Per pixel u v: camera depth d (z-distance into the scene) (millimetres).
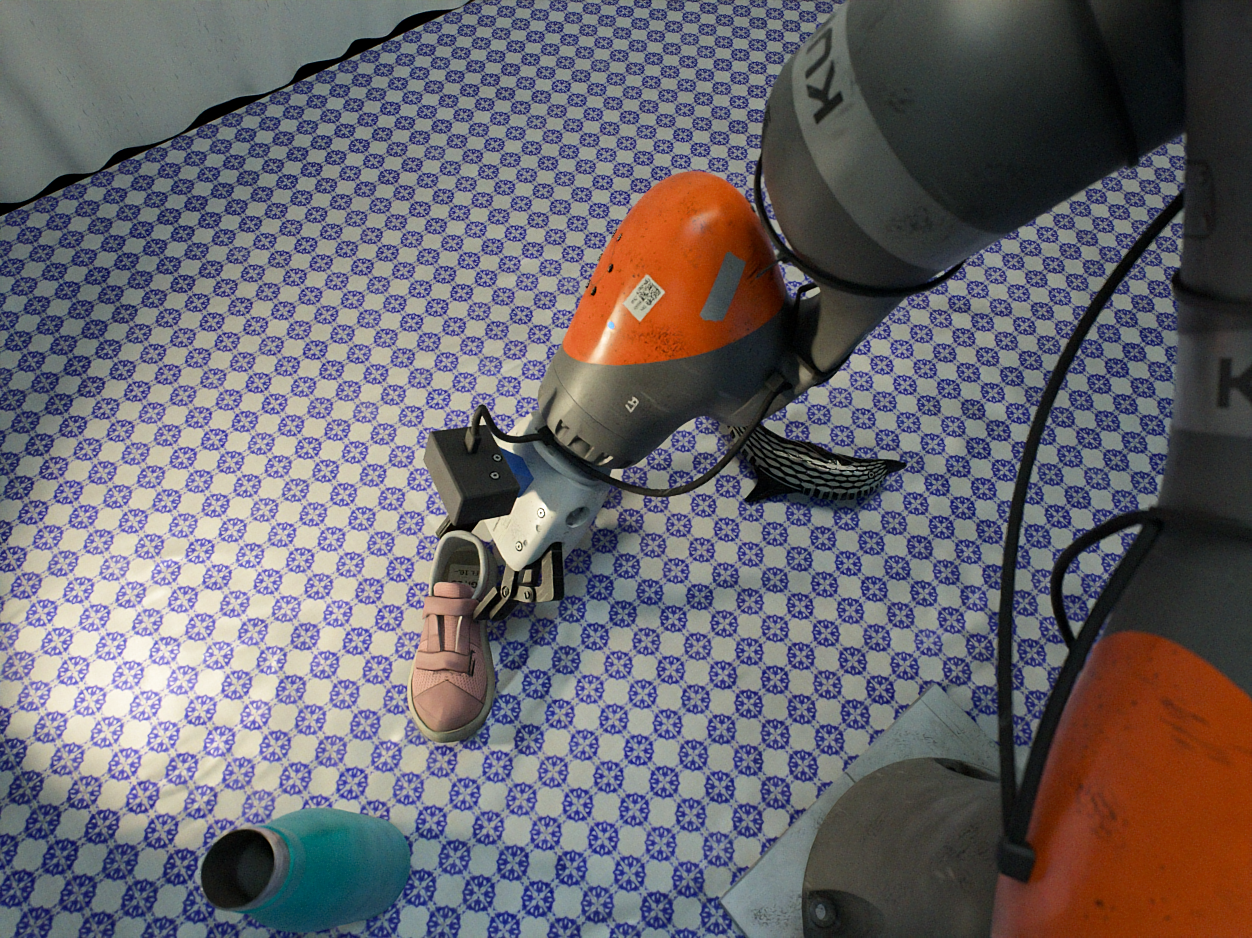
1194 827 237
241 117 984
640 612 720
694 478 783
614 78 1041
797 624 720
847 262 388
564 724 674
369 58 1041
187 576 721
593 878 623
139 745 656
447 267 891
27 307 846
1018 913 286
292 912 439
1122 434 823
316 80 1018
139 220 905
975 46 309
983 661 711
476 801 645
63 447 774
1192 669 252
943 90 317
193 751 655
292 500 758
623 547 748
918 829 528
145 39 879
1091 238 943
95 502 750
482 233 915
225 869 424
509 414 808
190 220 908
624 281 491
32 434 779
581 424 546
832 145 354
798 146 367
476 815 640
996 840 456
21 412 790
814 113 357
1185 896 235
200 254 886
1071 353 364
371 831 533
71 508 746
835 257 388
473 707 648
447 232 914
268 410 801
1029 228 947
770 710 685
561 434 562
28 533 734
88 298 854
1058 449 812
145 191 924
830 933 592
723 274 475
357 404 807
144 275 870
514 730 670
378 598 718
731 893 613
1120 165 344
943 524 770
